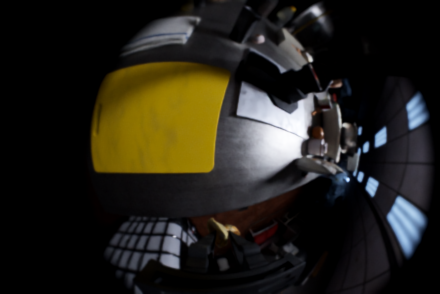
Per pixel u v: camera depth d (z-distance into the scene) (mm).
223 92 137
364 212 838
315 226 2210
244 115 185
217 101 139
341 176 6308
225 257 1419
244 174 241
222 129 177
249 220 1616
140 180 70
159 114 73
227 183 218
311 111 402
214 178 195
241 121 197
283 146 306
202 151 154
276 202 1987
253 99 183
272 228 1865
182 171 135
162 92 56
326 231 1805
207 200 193
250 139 225
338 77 59
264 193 309
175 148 117
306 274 594
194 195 170
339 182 6494
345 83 1027
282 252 1281
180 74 60
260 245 1709
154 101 52
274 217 2191
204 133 147
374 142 1018
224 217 1247
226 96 155
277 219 2357
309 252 1236
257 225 1841
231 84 147
